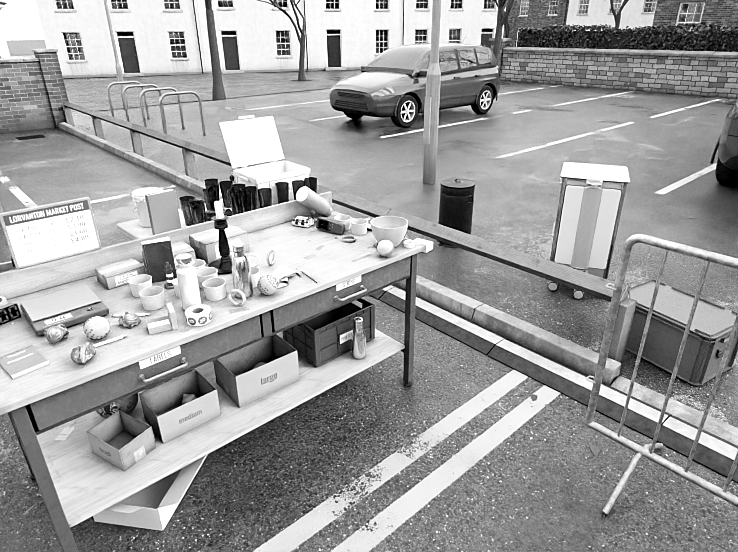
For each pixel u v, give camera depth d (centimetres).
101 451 205.5
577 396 278.8
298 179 349.0
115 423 217.1
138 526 208.9
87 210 216.8
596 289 295.1
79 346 165.9
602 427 234.2
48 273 213.8
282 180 341.5
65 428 223.6
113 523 210.5
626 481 216.4
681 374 293.8
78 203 213.6
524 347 319.2
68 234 214.8
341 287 229.2
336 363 265.7
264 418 228.7
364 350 267.1
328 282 219.3
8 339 180.4
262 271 229.3
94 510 185.6
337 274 226.1
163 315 194.8
